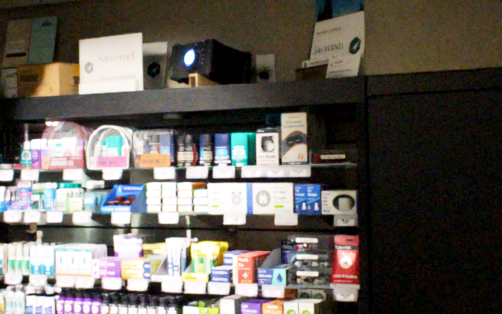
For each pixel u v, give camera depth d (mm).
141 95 3040
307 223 3107
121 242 3275
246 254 2964
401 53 2636
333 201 2807
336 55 2826
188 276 2994
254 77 3224
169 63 3380
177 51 3093
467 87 2558
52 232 3591
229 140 2932
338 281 2770
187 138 2999
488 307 2533
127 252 3265
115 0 3486
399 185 2645
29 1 3571
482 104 2540
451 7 2572
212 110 2943
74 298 3224
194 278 2983
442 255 2590
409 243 2632
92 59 3341
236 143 2912
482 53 2534
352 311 3033
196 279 2980
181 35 3357
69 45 3583
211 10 3301
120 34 3476
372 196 2681
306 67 2928
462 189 2564
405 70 2631
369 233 2702
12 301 3332
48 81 3297
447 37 2577
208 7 3306
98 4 3521
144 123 3400
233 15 3261
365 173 2691
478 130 2545
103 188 3498
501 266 2518
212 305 2981
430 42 2599
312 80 2766
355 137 3030
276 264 3012
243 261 2904
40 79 3314
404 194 2639
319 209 2785
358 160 2701
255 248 3195
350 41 2877
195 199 2979
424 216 2613
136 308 3091
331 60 2803
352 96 2709
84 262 3177
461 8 2560
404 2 2632
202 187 3056
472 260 2552
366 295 2690
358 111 2700
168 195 3026
